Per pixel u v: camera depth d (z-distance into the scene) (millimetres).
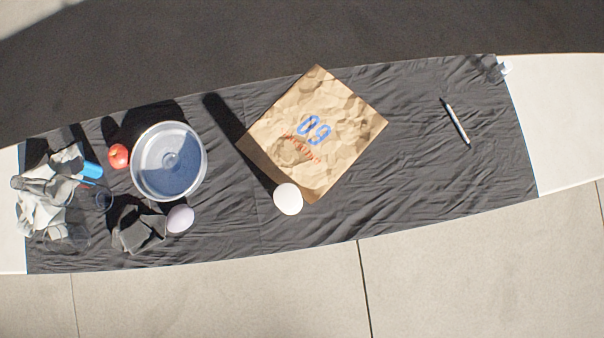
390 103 745
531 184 680
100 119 787
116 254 709
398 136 727
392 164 714
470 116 726
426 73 756
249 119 757
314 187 713
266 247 693
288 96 762
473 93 738
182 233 711
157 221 717
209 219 714
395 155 718
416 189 699
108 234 720
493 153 703
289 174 722
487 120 721
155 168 735
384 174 711
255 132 748
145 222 706
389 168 713
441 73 754
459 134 719
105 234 721
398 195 699
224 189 726
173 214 661
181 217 660
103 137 775
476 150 708
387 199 699
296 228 698
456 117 728
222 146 748
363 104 746
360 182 710
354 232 689
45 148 784
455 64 758
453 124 725
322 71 770
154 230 713
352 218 695
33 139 794
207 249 700
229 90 777
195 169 728
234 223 709
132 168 700
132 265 701
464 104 734
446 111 733
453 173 700
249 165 734
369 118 739
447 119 728
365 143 726
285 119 751
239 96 772
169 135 750
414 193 697
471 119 725
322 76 768
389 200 698
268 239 697
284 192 580
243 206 715
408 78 756
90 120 790
